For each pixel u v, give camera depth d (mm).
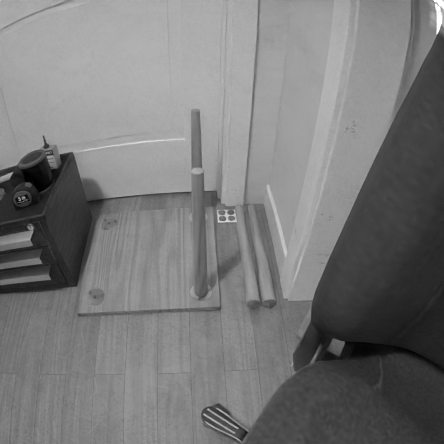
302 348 450
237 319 932
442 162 138
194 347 889
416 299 232
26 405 790
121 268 995
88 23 555
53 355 867
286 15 546
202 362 868
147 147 1002
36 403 795
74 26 550
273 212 1026
